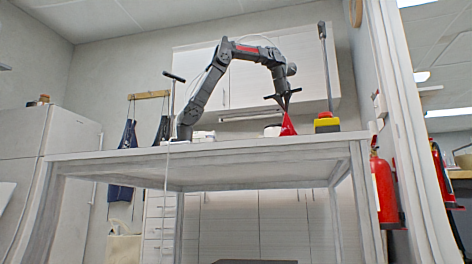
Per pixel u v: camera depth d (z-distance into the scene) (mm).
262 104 2284
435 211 1293
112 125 2994
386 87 1540
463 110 5895
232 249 1768
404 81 1501
